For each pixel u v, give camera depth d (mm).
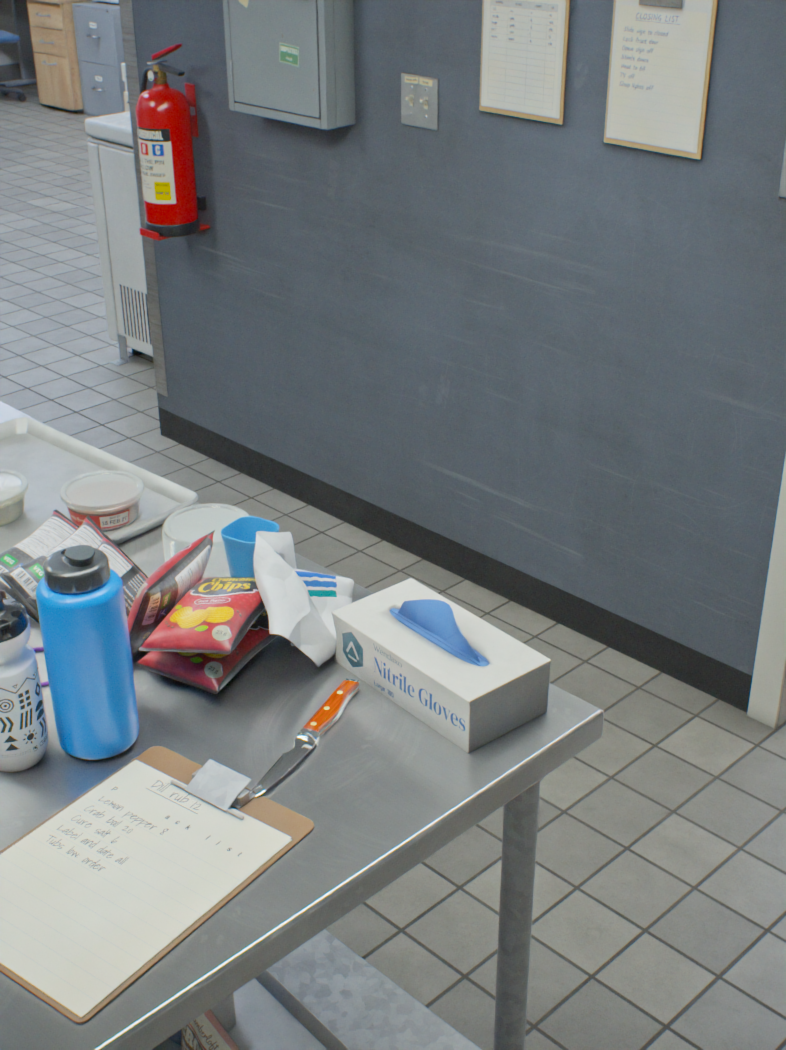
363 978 2003
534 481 3237
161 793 1396
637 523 3048
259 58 3279
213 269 3875
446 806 1382
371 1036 1908
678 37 2536
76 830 1346
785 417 2673
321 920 1271
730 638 2968
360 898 1305
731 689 3014
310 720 1494
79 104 9143
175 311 4088
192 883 1278
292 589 1578
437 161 3107
